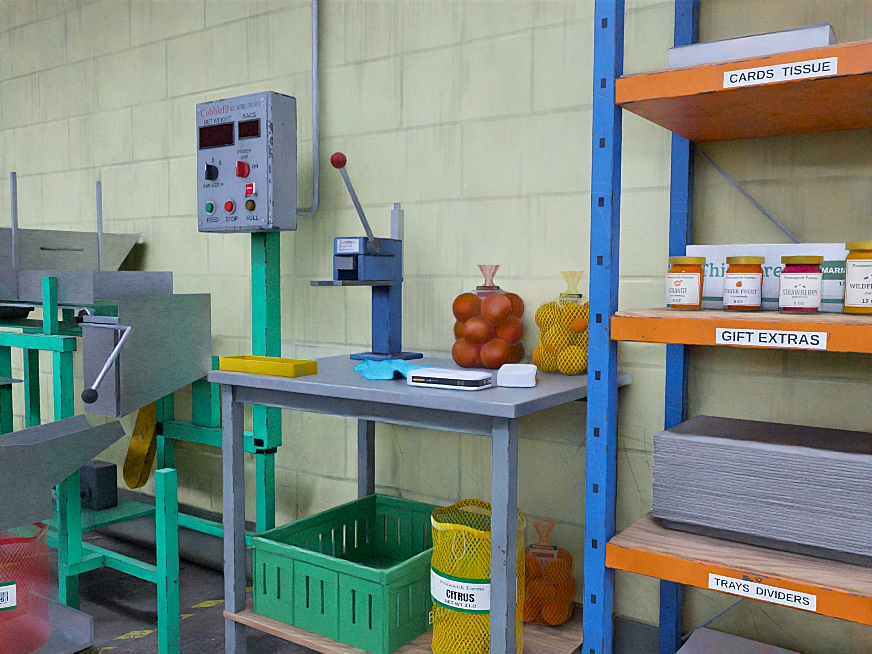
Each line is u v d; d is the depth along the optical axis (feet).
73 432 6.636
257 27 8.163
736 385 5.667
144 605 8.032
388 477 7.508
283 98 6.872
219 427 8.026
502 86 6.599
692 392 5.847
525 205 6.538
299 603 5.779
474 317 6.136
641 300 6.027
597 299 4.513
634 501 6.145
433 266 7.088
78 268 8.551
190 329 7.575
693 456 4.590
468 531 5.064
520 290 6.607
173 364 7.432
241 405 5.995
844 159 5.204
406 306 7.281
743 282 4.426
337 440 7.847
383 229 7.383
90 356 7.151
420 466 7.289
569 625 5.860
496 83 6.629
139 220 9.437
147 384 7.208
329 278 7.792
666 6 5.802
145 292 8.269
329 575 5.596
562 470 6.478
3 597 6.202
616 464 6.003
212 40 8.554
